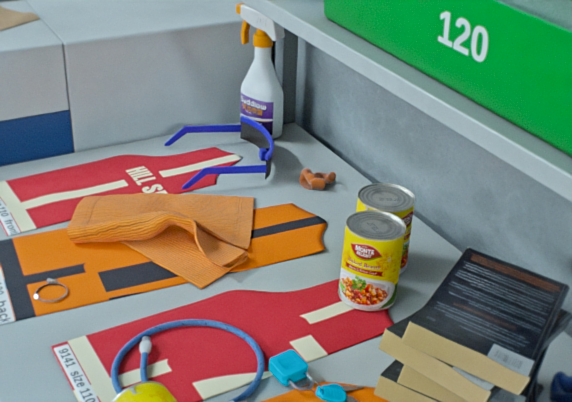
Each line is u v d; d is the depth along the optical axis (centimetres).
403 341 74.6
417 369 75.4
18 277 107.6
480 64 62.9
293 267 112.0
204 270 109.8
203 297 105.4
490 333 74.5
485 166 112.3
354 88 137.6
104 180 131.2
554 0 80.0
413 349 75.0
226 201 126.2
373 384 92.3
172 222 112.8
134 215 114.4
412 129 125.4
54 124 142.5
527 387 75.9
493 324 75.9
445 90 67.4
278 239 117.6
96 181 130.8
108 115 146.5
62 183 129.7
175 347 96.4
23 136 140.8
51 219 120.5
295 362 92.3
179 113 153.2
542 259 106.2
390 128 130.6
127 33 142.0
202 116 155.8
